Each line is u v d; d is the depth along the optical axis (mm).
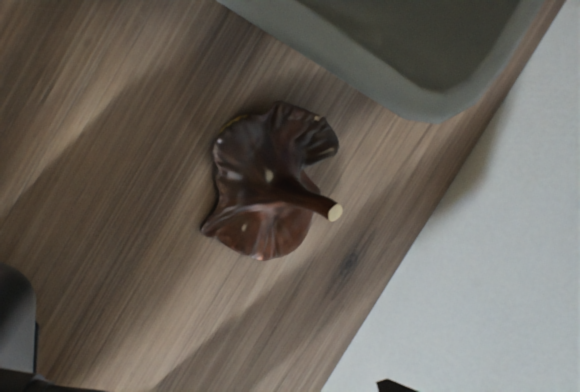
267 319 479
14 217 346
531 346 471
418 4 360
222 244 429
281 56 397
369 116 456
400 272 541
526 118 518
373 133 464
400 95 310
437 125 498
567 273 471
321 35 272
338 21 372
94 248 379
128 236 388
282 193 404
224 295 447
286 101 412
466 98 336
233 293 451
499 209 511
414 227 530
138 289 407
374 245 512
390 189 497
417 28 357
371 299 536
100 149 357
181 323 436
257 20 254
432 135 499
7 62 314
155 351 433
